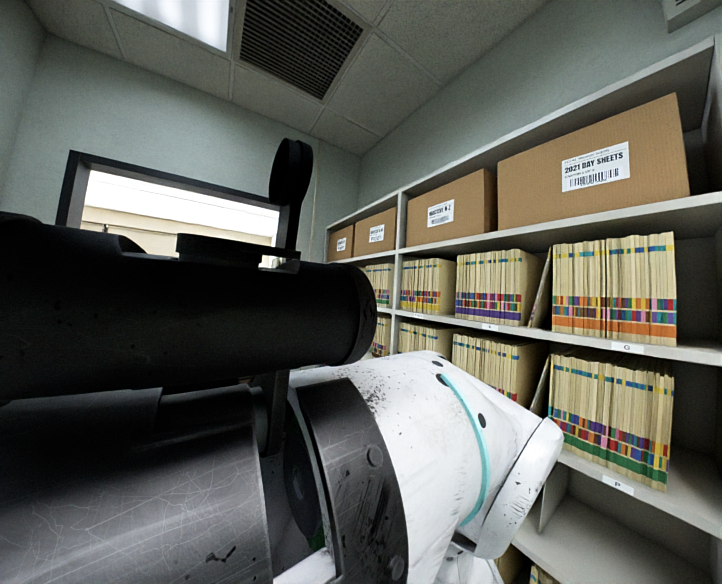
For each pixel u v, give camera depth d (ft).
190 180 4.628
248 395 0.258
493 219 2.577
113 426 0.174
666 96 1.338
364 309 0.272
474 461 0.336
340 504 0.197
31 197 3.343
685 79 1.339
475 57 3.713
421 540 0.245
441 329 2.976
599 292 1.608
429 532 0.255
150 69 4.198
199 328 0.173
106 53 3.816
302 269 0.257
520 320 2.120
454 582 0.707
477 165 2.719
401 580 0.205
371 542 0.195
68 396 0.195
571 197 1.794
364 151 6.752
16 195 3.240
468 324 2.435
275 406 0.245
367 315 0.273
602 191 1.625
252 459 0.192
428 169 4.603
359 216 4.960
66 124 3.577
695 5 1.634
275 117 5.529
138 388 0.173
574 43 2.552
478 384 0.671
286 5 3.354
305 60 4.062
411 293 3.357
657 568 1.462
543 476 0.439
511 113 3.223
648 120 1.415
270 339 0.209
